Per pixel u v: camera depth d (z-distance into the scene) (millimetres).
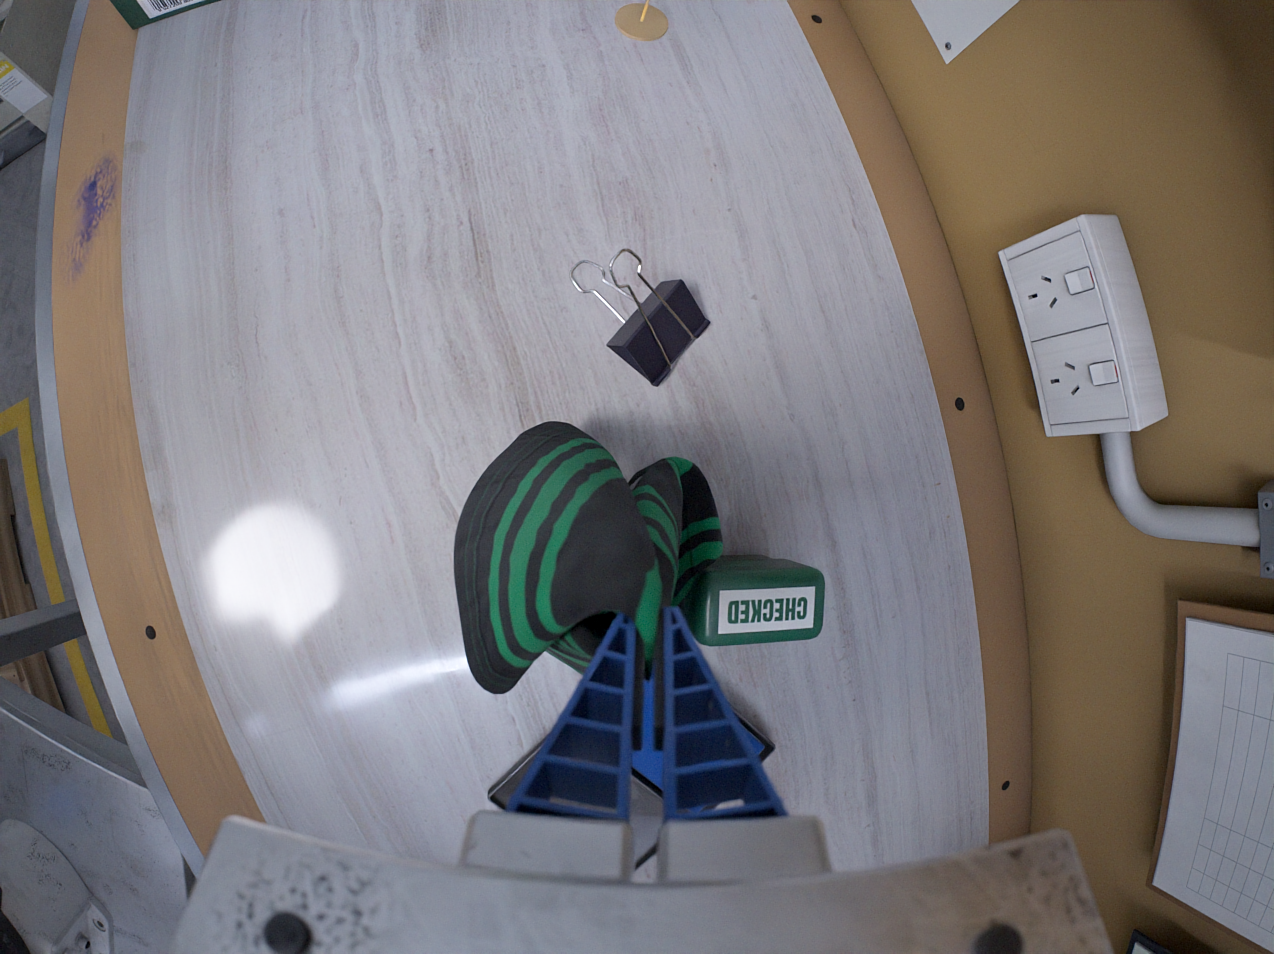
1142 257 230
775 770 365
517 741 338
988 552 395
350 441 321
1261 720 173
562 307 341
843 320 371
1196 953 198
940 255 388
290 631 315
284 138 308
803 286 366
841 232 371
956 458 389
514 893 57
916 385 380
